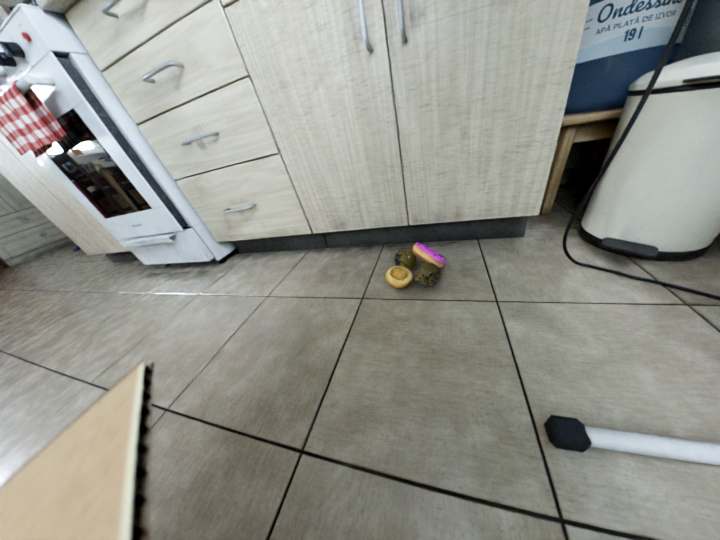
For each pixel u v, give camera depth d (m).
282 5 0.411
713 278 0.407
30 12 0.448
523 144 0.466
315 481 0.279
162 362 0.515
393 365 0.394
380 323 0.484
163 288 0.866
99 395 0.466
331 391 0.376
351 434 0.316
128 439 0.063
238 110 0.554
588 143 0.842
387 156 0.545
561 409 0.291
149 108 0.601
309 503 0.262
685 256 0.450
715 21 0.458
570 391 0.306
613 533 0.201
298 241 0.875
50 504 0.056
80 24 0.500
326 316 0.537
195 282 0.850
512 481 0.244
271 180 0.661
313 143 0.565
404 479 0.266
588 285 0.456
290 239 0.878
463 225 0.676
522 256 0.581
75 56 0.523
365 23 0.381
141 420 0.070
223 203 0.760
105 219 0.851
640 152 0.418
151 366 0.091
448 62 0.412
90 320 0.768
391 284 0.554
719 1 0.446
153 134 0.651
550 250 0.579
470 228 0.677
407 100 0.465
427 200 0.591
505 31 0.370
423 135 0.499
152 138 0.660
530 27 0.360
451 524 0.227
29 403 0.485
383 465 0.280
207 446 0.338
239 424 0.358
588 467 0.240
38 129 0.562
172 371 0.484
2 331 0.855
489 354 0.376
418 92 0.452
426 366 0.380
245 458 0.315
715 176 0.361
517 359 0.359
